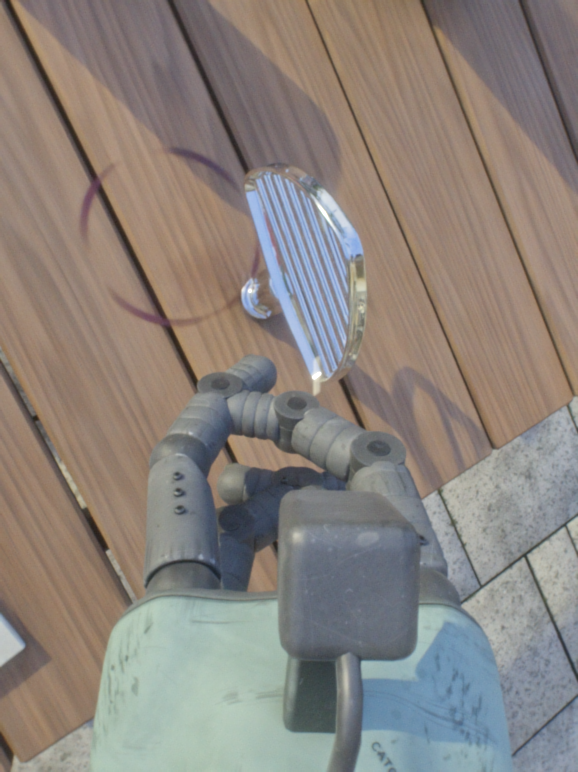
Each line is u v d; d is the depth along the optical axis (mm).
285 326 417
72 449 363
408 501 163
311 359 362
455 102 476
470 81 482
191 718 114
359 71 444
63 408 362
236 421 199
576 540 1486
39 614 355
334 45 436
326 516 75
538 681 1431
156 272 385
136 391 378
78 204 368
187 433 184
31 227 358
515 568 1413
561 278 513
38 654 354
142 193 383
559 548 1465
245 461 404
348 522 74
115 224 396
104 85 375
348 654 72
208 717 112
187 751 111
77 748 1047
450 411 467
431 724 116
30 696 352
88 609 365
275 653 118
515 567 1413
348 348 307
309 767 104
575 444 1492
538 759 1424
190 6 397
